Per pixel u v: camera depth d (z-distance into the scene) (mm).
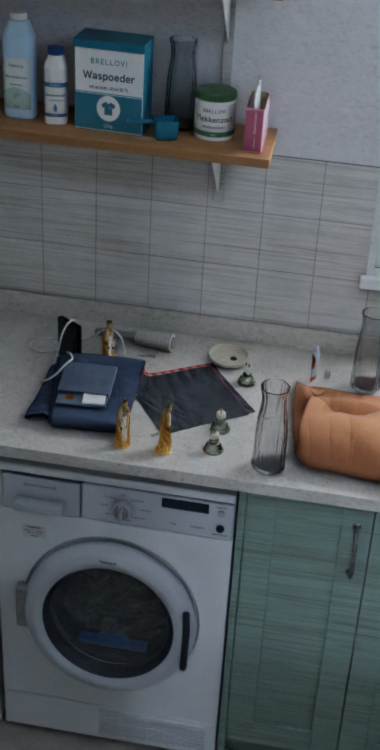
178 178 2798
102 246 2924
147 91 2576
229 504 2531
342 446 2457
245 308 2943
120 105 2561
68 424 2557
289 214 2796
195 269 2912
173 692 2846
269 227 2822
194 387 2763
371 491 2444
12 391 2707
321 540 2538
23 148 2827
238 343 2976
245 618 2677
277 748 2953
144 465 2478
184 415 2652
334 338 2934
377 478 2444
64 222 2909
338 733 2836
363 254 2815
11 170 2862
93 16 2645
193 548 2609
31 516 2643
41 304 3030
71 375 2671
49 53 2544
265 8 2571
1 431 2559
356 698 2743
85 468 2505
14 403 2662
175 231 2869
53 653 2785
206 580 2650
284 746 2864
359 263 2829
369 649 2660
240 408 2693
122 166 2807
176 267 2918
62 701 2932
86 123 2600
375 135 2672
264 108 2614
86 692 2898
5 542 2695
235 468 2488
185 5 2597
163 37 2642
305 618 2657
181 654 2657
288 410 2707
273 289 2903
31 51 2562
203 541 2595
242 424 2642
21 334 2949
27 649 2858
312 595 2619
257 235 2838
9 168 2860
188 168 2781
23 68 2575
